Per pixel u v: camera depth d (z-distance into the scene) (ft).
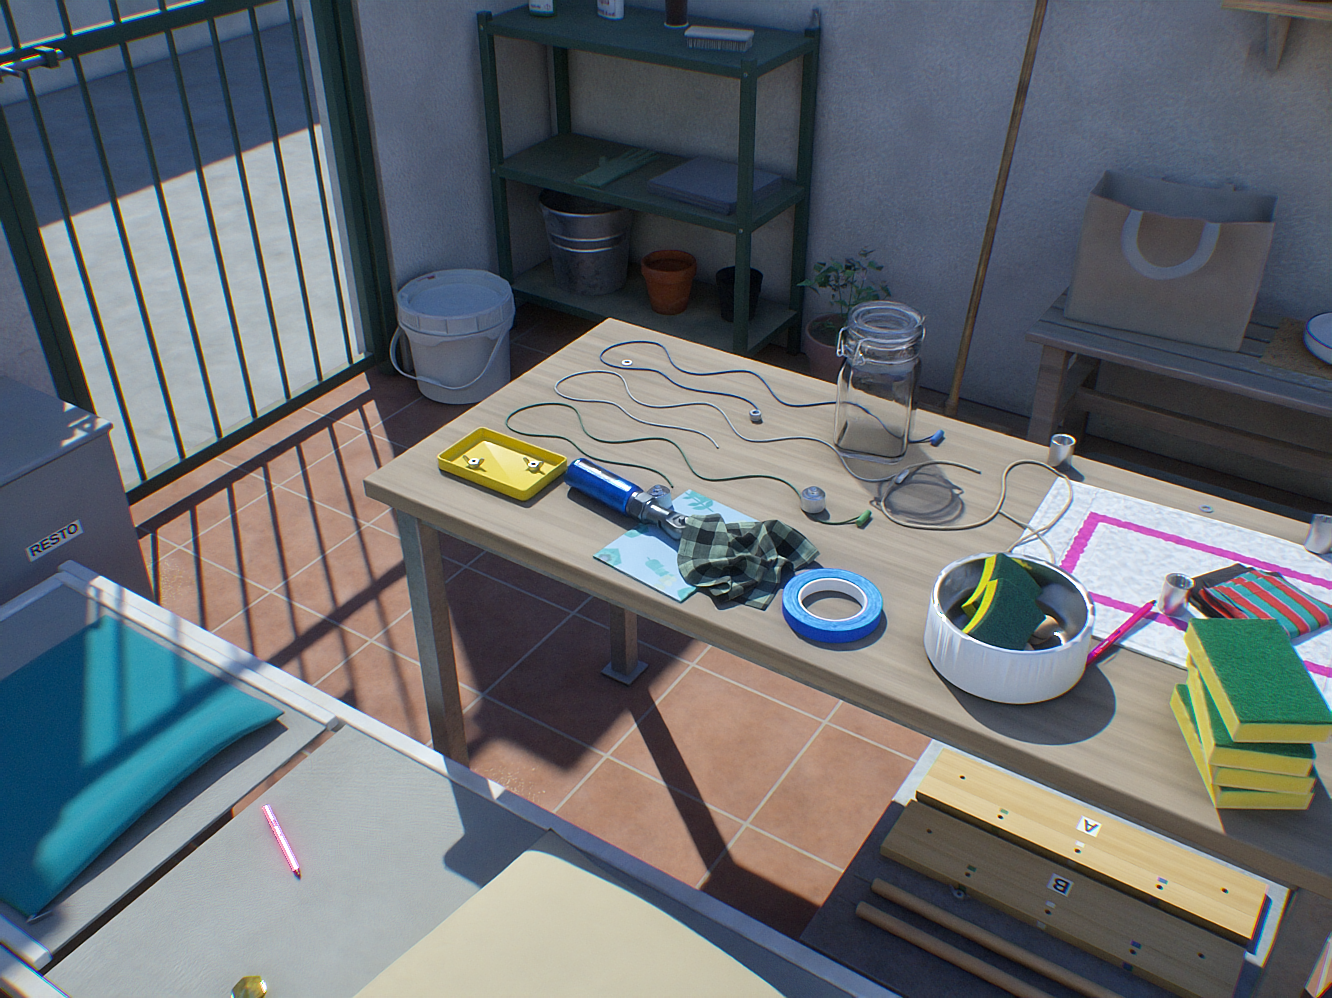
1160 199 8.982
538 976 4.805
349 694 8.188
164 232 14.472
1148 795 4.186
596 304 11.779
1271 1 7.876
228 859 5.792
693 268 11.352
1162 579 5.101
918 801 6.537
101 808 5.840
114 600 7.273
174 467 9.890
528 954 4.883
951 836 6.272
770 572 5.129
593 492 5.533
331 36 9.840
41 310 8.466
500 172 11.446
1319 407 8.166
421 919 5.514
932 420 6.154
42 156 16.578
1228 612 4.848
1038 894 5.984
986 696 4.531
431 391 11.199
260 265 10.019
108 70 19.525
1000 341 10.748
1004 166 9.438
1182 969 5.647
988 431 6.066
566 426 6.139
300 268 10.370
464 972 4.837
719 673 8.320
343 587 9.099
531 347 12.088
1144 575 5.123
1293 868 3.969
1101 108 9.357
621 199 10.827
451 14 10.715
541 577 9.174
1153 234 8.629
